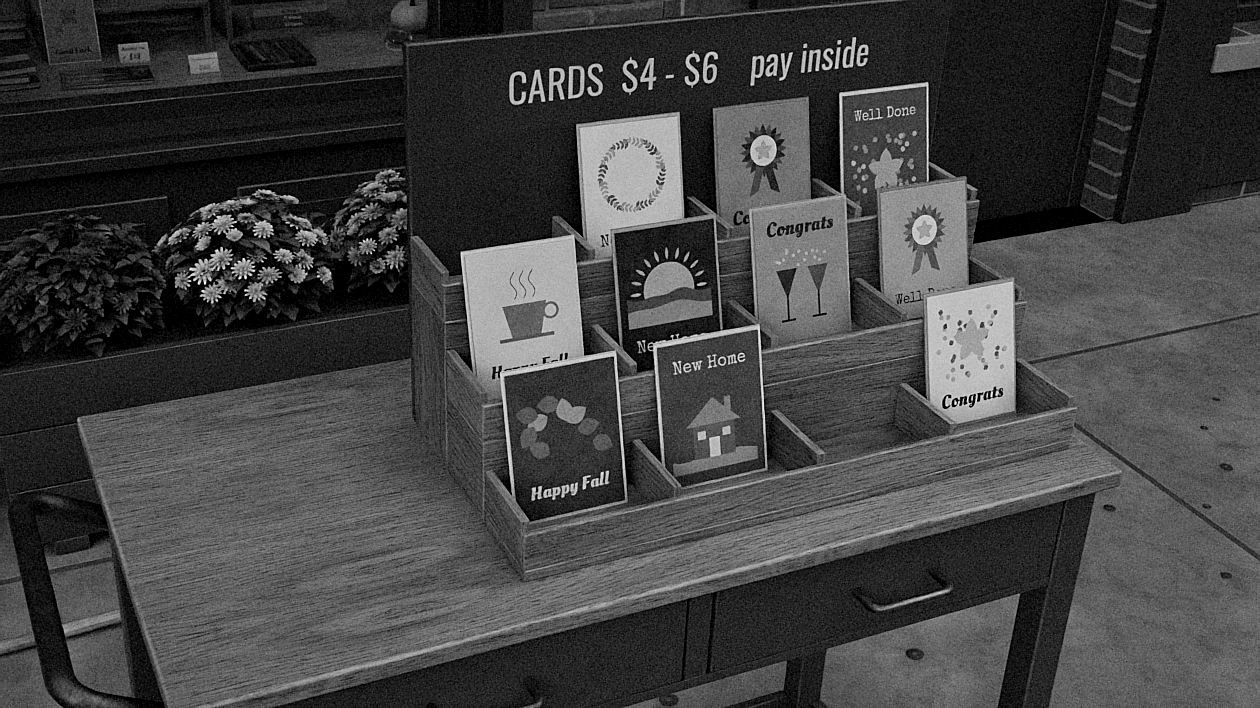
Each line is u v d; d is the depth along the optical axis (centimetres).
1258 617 275.7
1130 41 417.4
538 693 133.4
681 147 158.1
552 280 146.1
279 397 162.5
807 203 156.8
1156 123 423.6
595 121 152.3
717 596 141.3
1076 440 161.6
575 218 156.3
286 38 367.2
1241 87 434.8
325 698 126.5
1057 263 409.6
